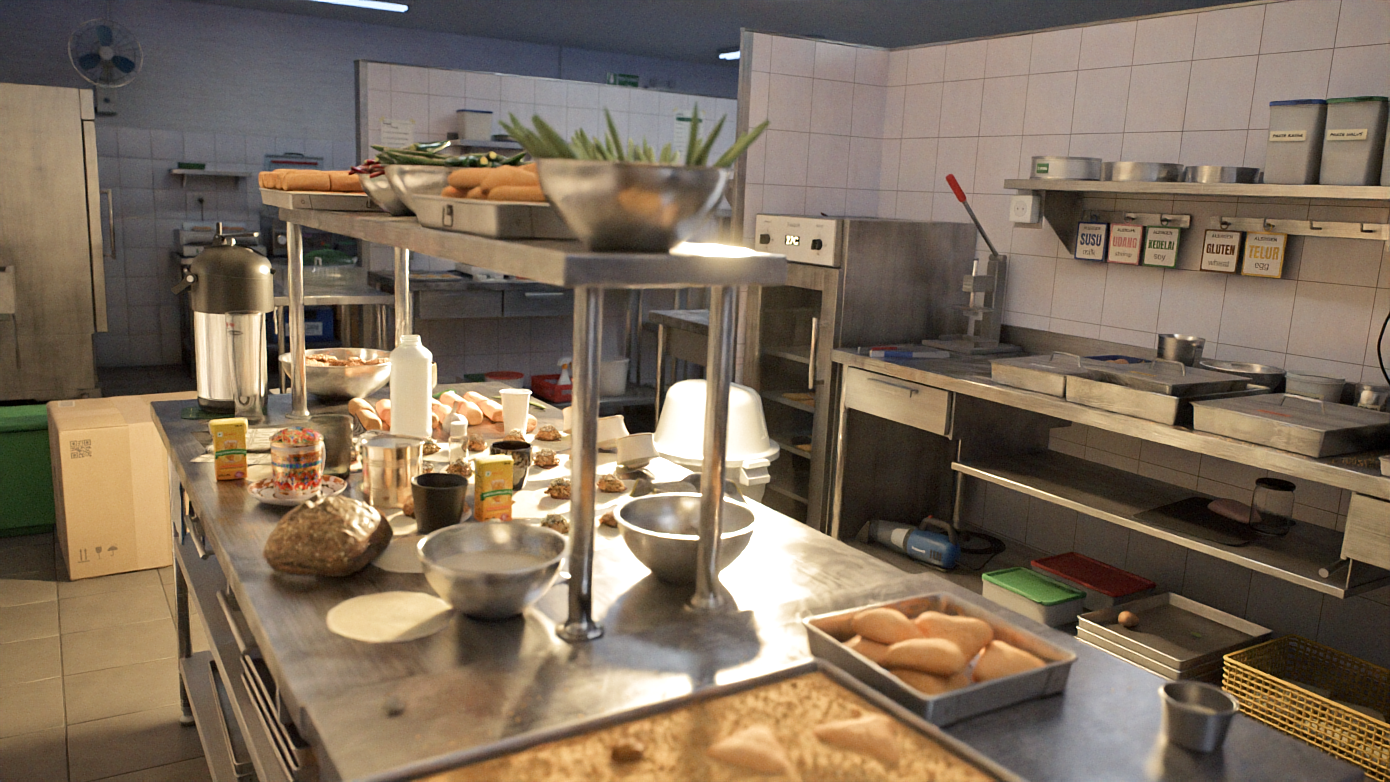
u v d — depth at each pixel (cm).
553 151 113.5
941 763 98.0
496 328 598.7
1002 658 118.2
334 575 145.1
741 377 403.8
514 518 175.0
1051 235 351.6
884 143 417.4
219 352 235.2
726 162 117.6
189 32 713.2
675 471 208.8
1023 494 368.8
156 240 726.1
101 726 260.7
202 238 695.4
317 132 767.8
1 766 241.5
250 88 739.2
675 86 913.4
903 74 405.9
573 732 100.9
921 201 402.1
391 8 661.0
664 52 858.8
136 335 730.7
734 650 124.9
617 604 140.8
